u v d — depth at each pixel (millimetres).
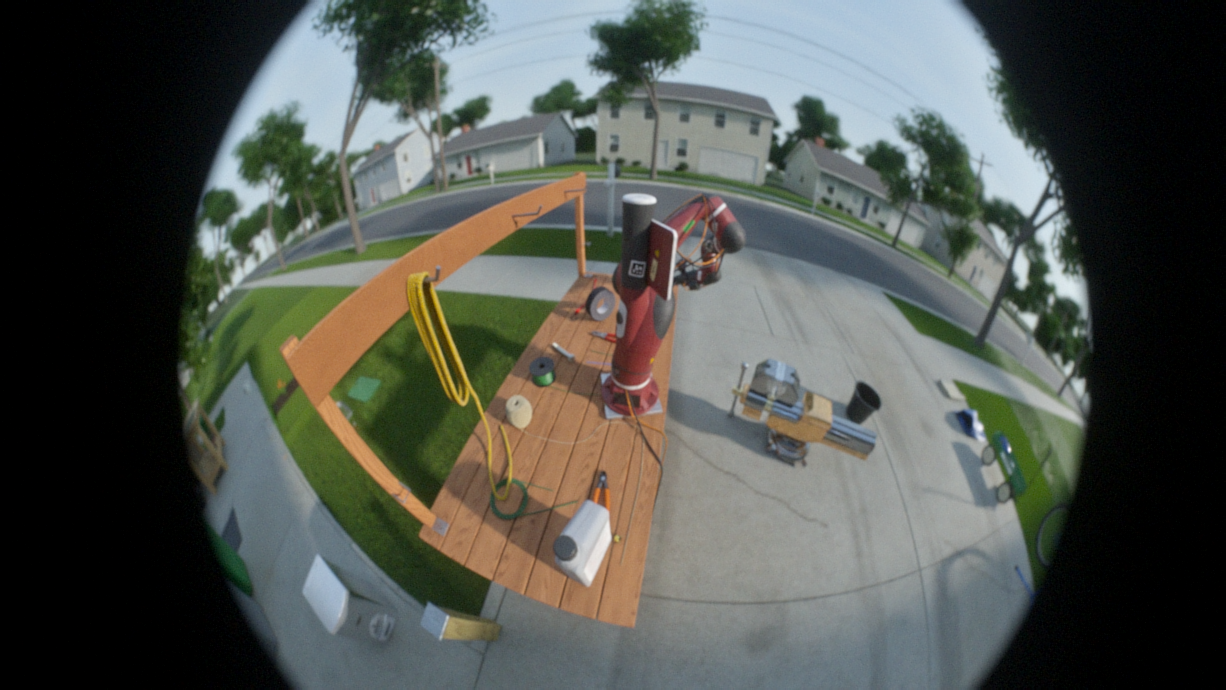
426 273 442
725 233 907
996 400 2056
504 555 557
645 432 879
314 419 1514
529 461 771
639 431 881
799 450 1706
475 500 653
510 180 14169
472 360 2359
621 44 9040
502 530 605
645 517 673
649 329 769
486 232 684
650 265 668
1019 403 1902
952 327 3995
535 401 945
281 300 3691
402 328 2682
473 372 2259
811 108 33169
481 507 641
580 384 1020
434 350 519
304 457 1195
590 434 862
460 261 604
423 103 11841
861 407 1856
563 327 1281
